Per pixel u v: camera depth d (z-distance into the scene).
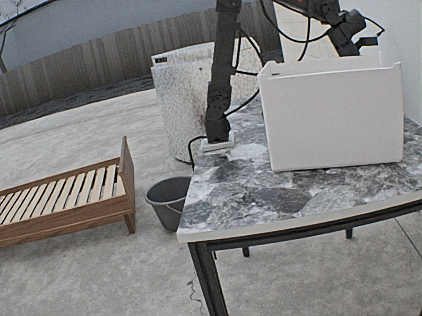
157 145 3.578
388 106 0.528
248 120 1.025
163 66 2.581
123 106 6.410
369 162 0.581
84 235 2.074
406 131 0.687
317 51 3.238
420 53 0.618
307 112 0.583
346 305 1.117
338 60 0.691
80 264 1.761
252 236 0.524
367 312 1.042
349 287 1.204
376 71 0.512
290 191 0.573
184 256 1.694
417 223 1.421
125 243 1.910
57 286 1.578
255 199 0.576
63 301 1.453
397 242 1.353
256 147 0.803
